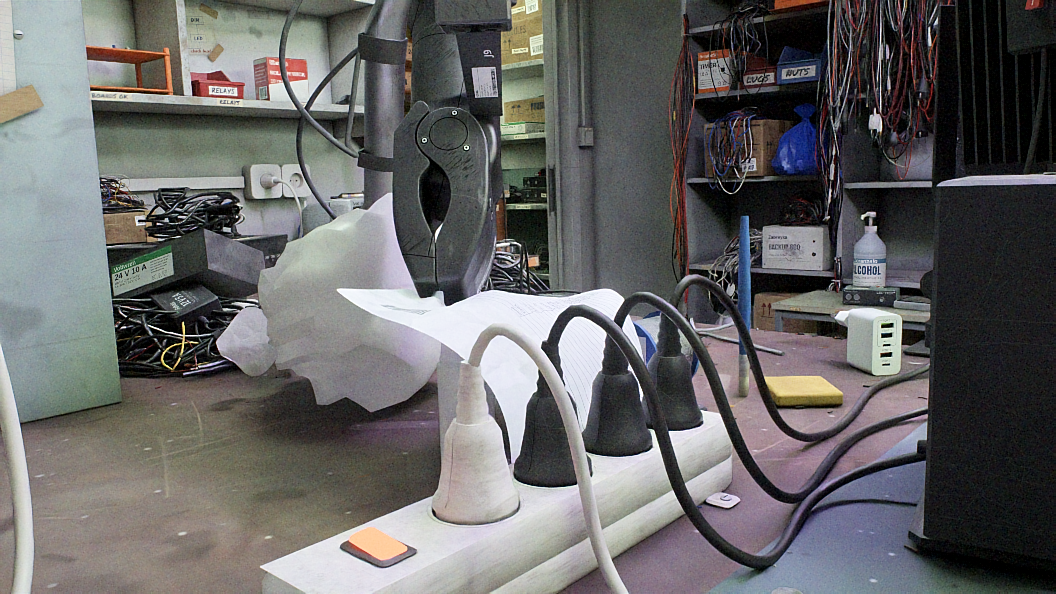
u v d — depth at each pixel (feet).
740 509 1.480
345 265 1.982
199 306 2.847
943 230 1.164
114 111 5.898
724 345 2.891
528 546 1.137
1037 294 1.113
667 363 1.519
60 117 2.191
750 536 1.369
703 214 10.533
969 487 1.190
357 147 7.514
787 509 1.474
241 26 6.570
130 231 5.402
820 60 8.735
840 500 1.490
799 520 1.375
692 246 10.383
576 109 12.141
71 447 1.962
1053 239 1.095
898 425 1.934
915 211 9.481
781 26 9.595
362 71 6.909
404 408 2.211
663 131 11.652
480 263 1.773
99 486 1.696
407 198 1.705
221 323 2.883
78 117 2.224
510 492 1.162
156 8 5.685
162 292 3.031
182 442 1.974
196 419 2.168
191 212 4.772
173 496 1.628
